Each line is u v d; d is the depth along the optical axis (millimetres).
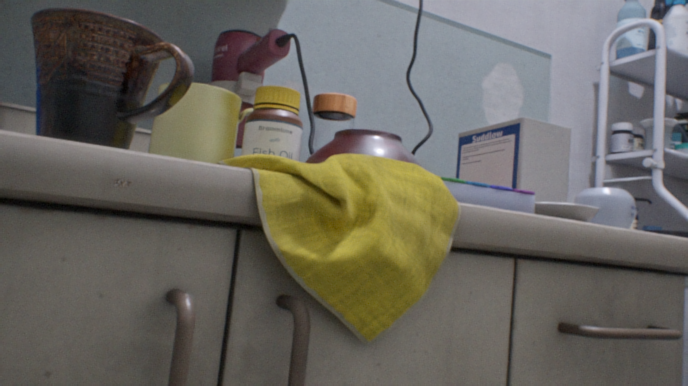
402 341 436
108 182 325
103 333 337
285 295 387
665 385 586
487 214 461
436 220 431
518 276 499
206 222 391
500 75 1306
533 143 706
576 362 526
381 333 406
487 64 1289
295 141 534
